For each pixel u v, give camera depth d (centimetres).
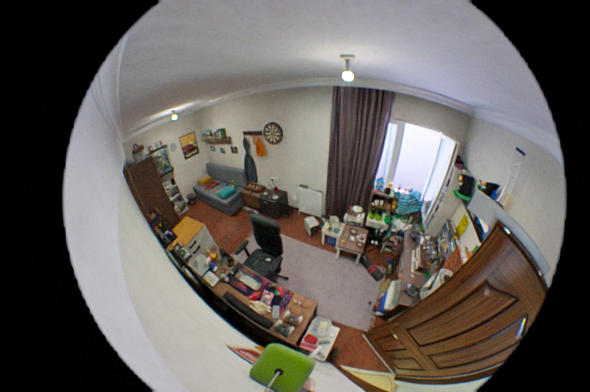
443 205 162.3
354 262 246.6
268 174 340.6
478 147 108.9
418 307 65.6
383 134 195.3
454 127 143.1
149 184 178.3
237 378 10.2
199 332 19.4
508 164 56.7
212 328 29.7
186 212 346.6
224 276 139.2
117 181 27.4
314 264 245.8
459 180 127.4
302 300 135.1
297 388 11.8
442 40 19.6
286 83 191.7
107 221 9.0
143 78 23.3
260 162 331.1
